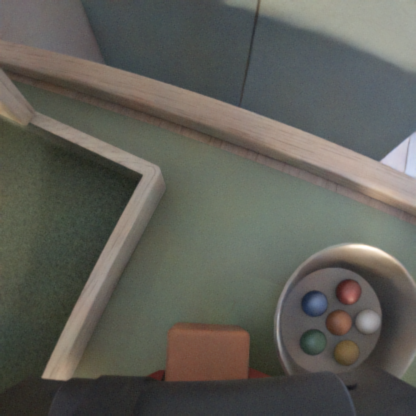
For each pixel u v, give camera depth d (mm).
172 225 210
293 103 440
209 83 472
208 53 409
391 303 184
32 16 321
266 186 218
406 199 198
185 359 152
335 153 205
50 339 183
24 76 241
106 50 480
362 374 105
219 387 72
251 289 201
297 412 62
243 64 405
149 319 195
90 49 469
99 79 217
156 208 213
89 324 177
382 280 186
